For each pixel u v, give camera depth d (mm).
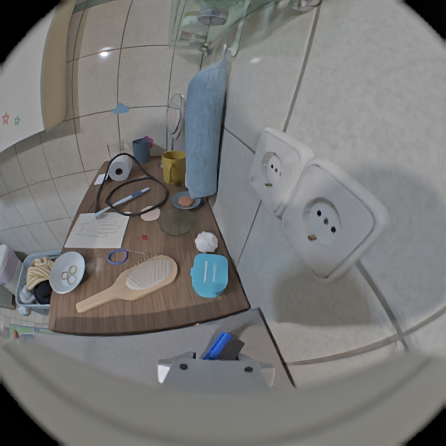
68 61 192
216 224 428
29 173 373
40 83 125
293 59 110
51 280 186
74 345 123
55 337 113
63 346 112
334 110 95
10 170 278
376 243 84
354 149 89
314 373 129
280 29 103
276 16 95
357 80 67
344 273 108
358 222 85
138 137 563
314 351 135
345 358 97
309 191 122
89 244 284
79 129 417
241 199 273
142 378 130
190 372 81
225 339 156
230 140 285
